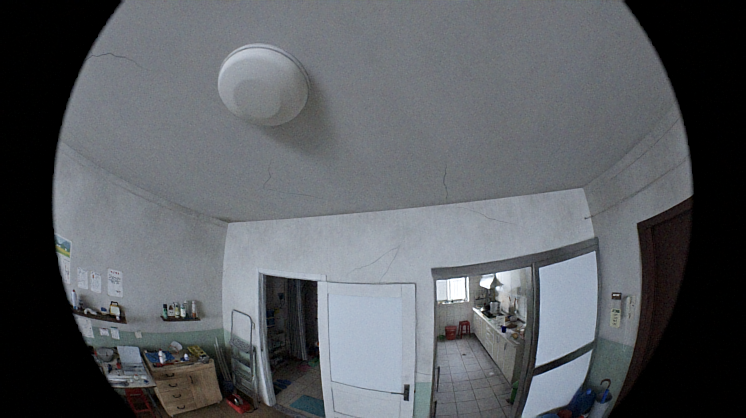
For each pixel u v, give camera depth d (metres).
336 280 1.706
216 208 1.734
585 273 0.967
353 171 1.085
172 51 0.237
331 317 1.527
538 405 0.599
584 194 1.217
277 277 3.325
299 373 2.372
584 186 1.209
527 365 0.908
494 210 1.519
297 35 0.350
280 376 2.129
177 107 0.448
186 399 0.551
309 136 0.772
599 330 0.645
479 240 1.478
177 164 0.824
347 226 1.863
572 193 1.280
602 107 0.369
